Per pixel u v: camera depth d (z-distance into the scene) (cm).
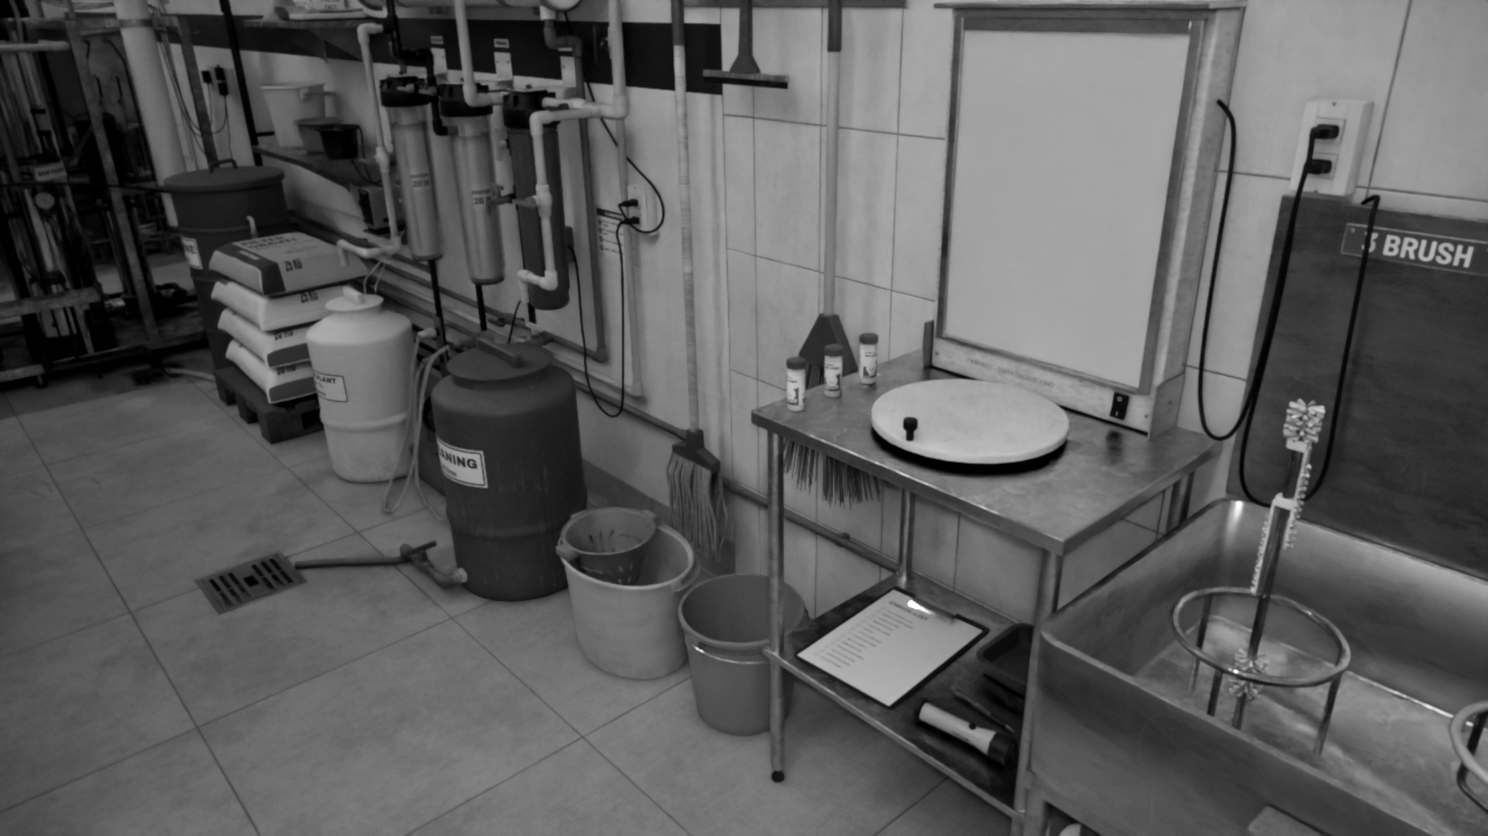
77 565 280.9
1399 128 126.6
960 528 201.9
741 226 226.4
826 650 186.4
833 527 231.6
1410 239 127.5
